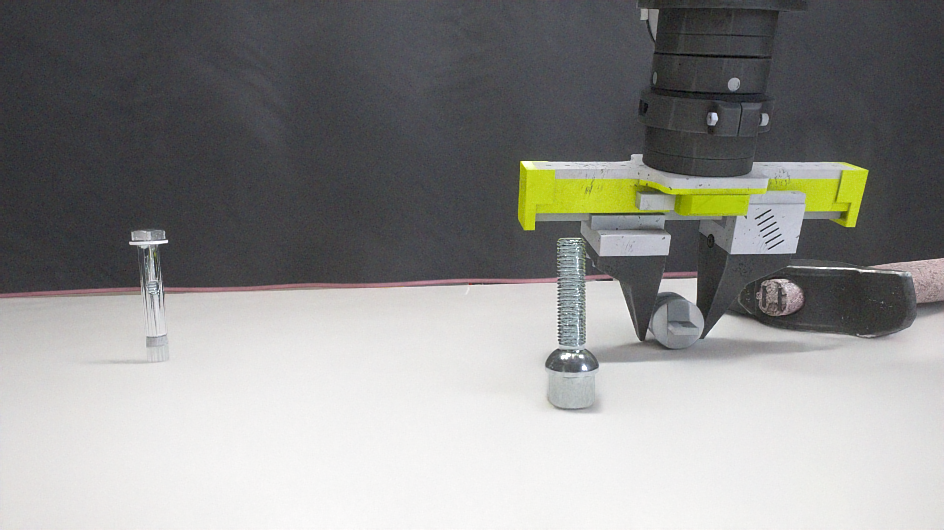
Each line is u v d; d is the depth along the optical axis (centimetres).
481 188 63.9
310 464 20.8
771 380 28.8
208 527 16.8
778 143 64.4
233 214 62.5
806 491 18.0
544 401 26.8
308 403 27.2
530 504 17.8
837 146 64.3
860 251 65.8
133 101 62.5
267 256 63.6
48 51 61.0
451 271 65.2
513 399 27.1
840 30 63.1
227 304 55.0
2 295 62.5
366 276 63.4
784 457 20.4
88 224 63.6
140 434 23.9
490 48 61.9
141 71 61.9
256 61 61.7
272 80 62.3
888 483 18.3
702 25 28.1
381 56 61.3
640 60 63.6
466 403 26.8
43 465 21.0
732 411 24.9
